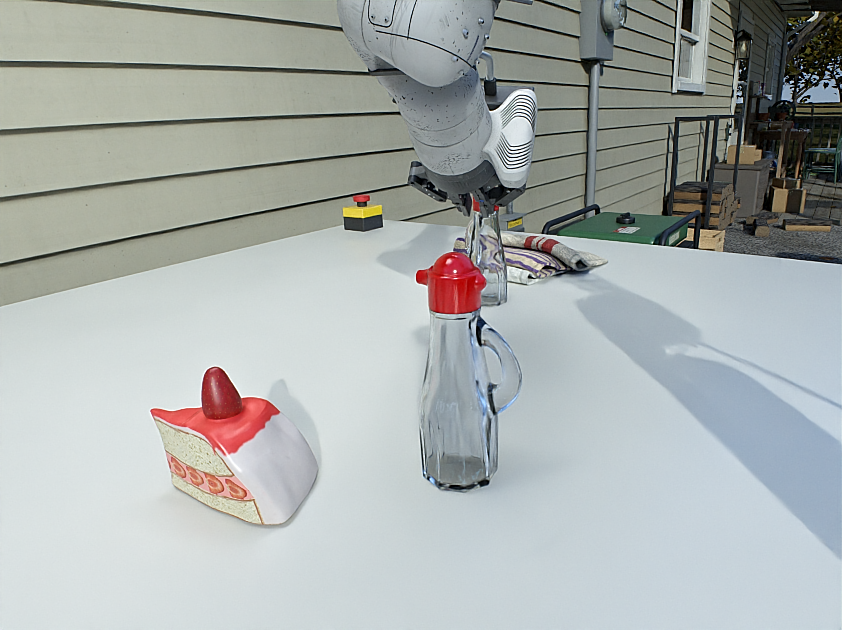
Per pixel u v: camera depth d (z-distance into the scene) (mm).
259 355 656
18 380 615
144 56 1145
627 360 598
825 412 475
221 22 1280
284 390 567
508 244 973
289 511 375
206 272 1051
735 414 481
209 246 1348
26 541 364
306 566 338
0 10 936
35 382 609
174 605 311
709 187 4278
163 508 395
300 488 392
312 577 329
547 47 2563
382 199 1826
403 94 438
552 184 2840
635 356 607
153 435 492
